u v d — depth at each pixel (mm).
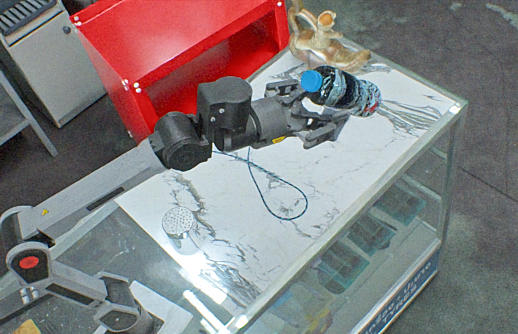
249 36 2403
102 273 1100
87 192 867
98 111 3015
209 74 2310
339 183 1367
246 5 2127
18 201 2748
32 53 2627
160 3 2218
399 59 2882
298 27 1528
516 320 2055
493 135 2528
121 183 865
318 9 3201
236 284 1258
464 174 2438
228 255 1303
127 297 1111
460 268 2201
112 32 2163
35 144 2950
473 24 2940
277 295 1245
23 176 2836
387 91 1508
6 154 2942
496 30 2890
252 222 1343
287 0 3289
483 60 2789
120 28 2169
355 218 1328
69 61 2783
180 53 1956
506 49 2806
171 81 2322
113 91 2301
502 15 2944
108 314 1060
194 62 2365
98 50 2115
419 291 2086
